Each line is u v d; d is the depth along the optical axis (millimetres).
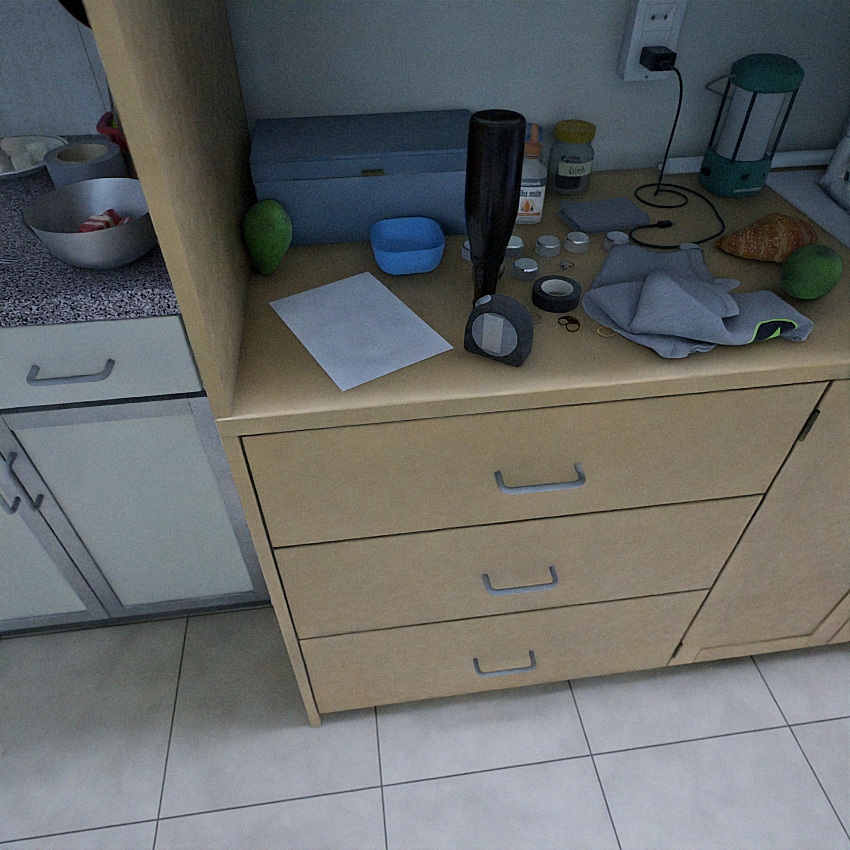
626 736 1218
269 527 797
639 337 738
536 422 731
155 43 502
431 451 741
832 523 981
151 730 1230
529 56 988
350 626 991
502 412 714
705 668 1316
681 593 1061
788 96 1085
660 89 1048
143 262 876
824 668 1315
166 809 1131
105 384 925
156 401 960
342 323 783
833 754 1193
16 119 1214
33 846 1091
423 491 789
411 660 1097
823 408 782
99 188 900
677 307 708
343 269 880
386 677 1129
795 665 1320
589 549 930
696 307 706
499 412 713
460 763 1185
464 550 889
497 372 712
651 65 942
